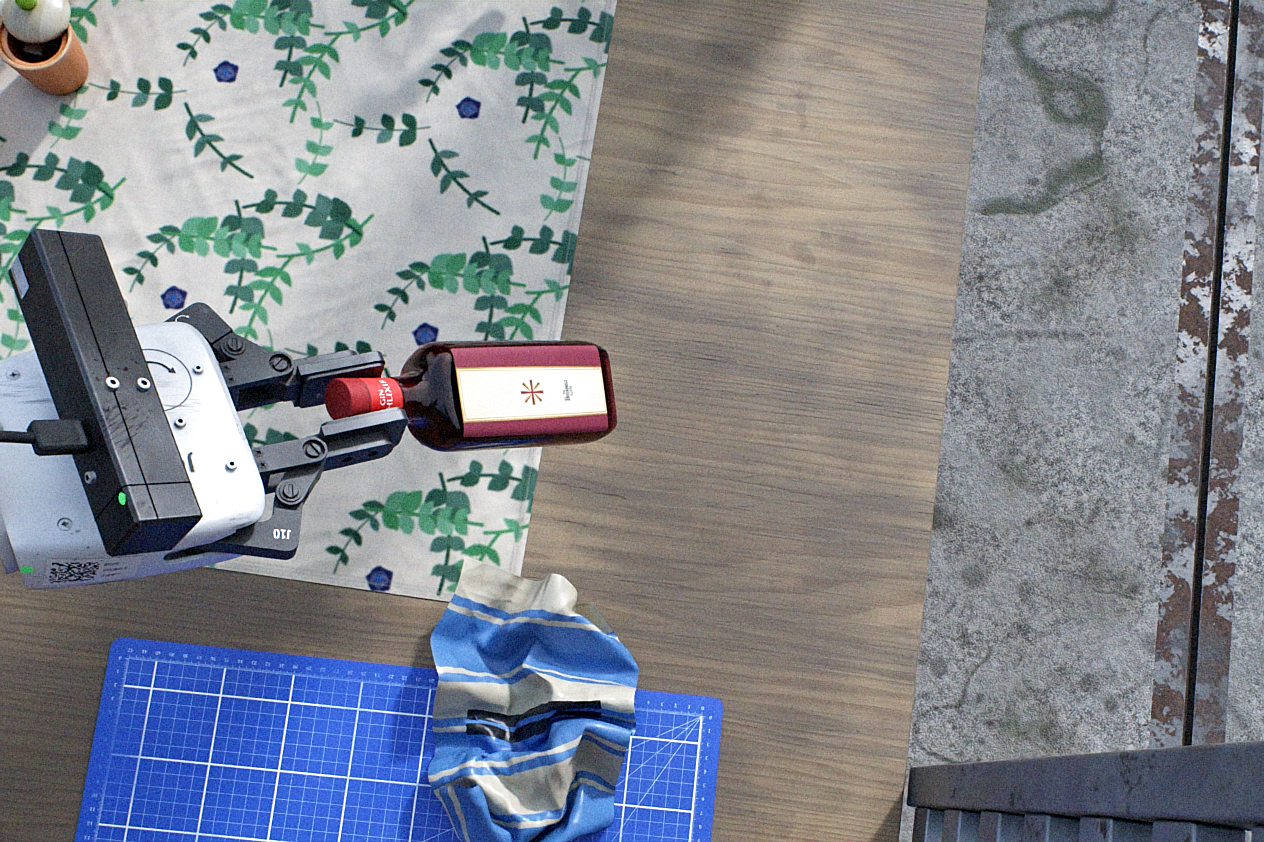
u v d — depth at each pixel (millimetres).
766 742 860
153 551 443
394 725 849
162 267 903
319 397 542
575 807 816
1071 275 1494
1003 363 1470
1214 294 1503
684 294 917
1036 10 1556
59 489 458
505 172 927
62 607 857
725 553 883
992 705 1396
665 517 886
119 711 843
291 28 941
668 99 944
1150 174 1522
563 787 806
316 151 924
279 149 923
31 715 843
